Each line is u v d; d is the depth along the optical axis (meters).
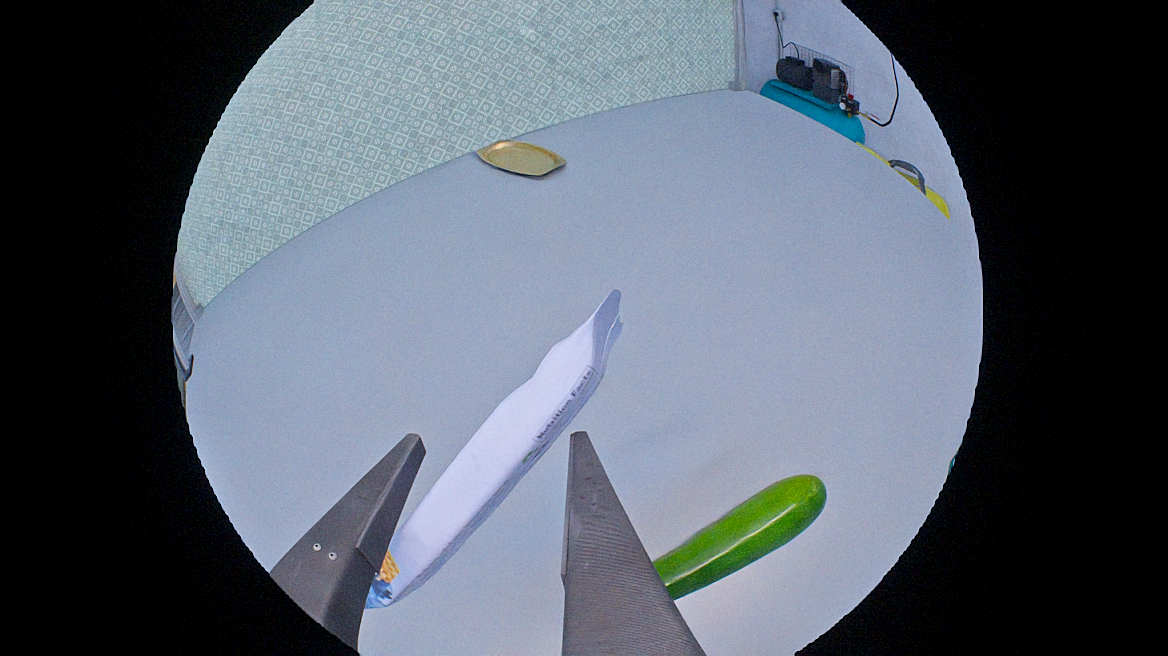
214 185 0.477
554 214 0.573
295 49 0.420
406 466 0.107
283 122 0.523
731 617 0.205
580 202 0.586
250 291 0.596
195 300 0.580
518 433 0.099
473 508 0.097
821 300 0.399
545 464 0.323
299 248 0.657
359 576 0.067
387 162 0.712
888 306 0.375
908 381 0.303
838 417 0.303
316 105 0.547
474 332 0.436
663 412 0.342
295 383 0.416
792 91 1.801
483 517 0.115
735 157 0.641
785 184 0.569
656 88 0.864
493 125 0.769
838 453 0.279
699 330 0.398
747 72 0.889
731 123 0.755
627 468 0.311
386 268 0.547
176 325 0.692
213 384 0.433
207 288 0.599
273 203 0.618
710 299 0.424
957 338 0.310
